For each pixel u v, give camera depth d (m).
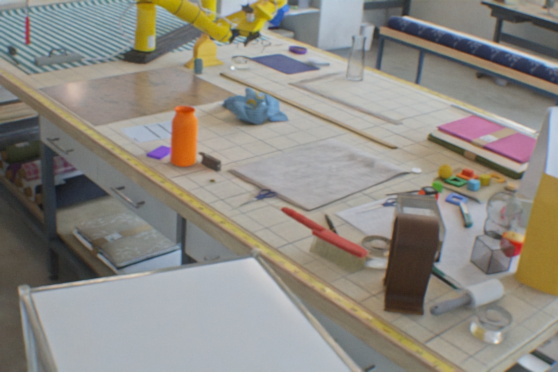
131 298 1.279
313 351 1.180
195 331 1.208
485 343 1.605
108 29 3.942
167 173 2.314
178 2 3.353
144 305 1.263
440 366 1.524
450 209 2.220
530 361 2.563
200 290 1.320
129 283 1.322
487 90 6.567
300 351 1.178
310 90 3.179
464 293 1.732
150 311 1.249
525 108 6.180
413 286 1.700
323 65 3.541
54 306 1.236
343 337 1.777
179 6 3.358
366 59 7.168
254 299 1.306
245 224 2.047
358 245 1.862
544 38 6.808
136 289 1.306
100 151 2.505
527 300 1.776
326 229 1.924
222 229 2.026
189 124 2.298
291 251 1.931
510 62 4.437
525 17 6.289
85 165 2.696
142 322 1.218
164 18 4.252
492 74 4.526
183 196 2.177
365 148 2.622
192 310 1.261
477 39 4.786
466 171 2.406
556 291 1.795
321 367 1.144
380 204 2.219
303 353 1.174
